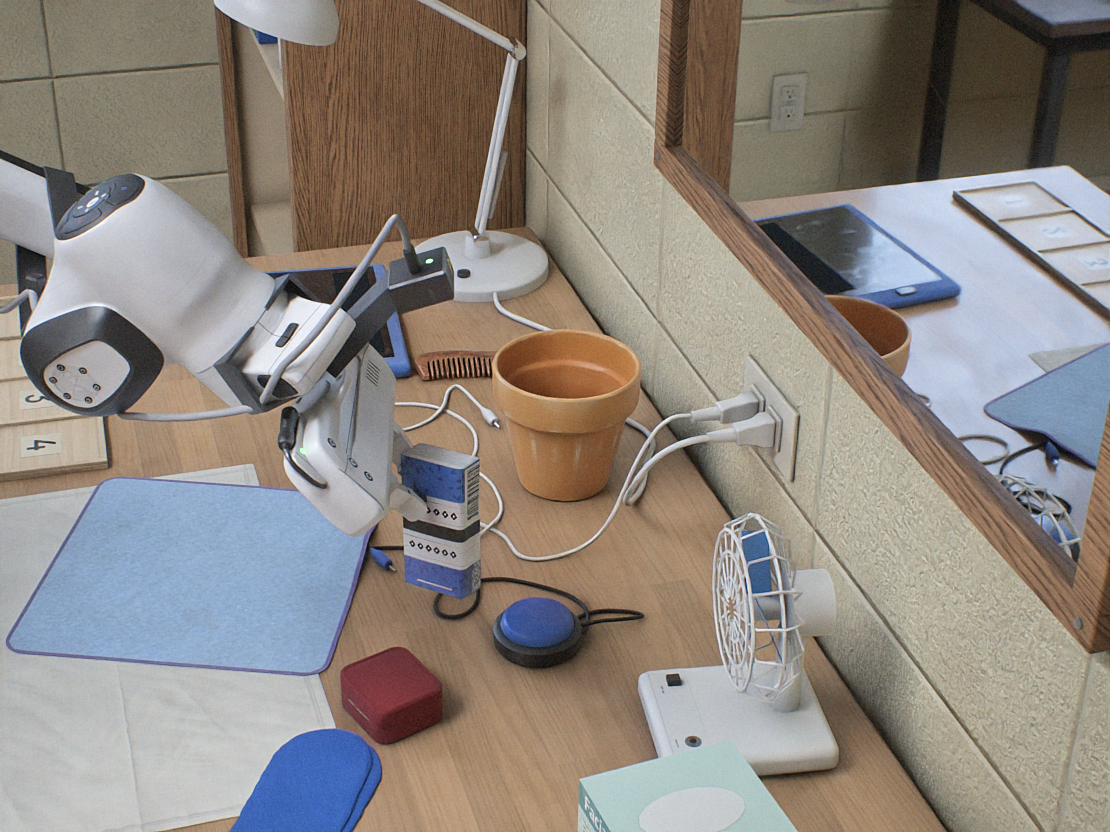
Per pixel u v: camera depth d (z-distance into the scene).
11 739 1.452
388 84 2.240
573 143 2.136
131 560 1.664
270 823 1.369
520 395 1.687
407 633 1.580
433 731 1.470
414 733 1.465
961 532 1.328
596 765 1.438
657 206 1.878
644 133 1.886
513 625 1.546
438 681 1.470
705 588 1.644
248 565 1.660
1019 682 1.275
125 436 1.855
